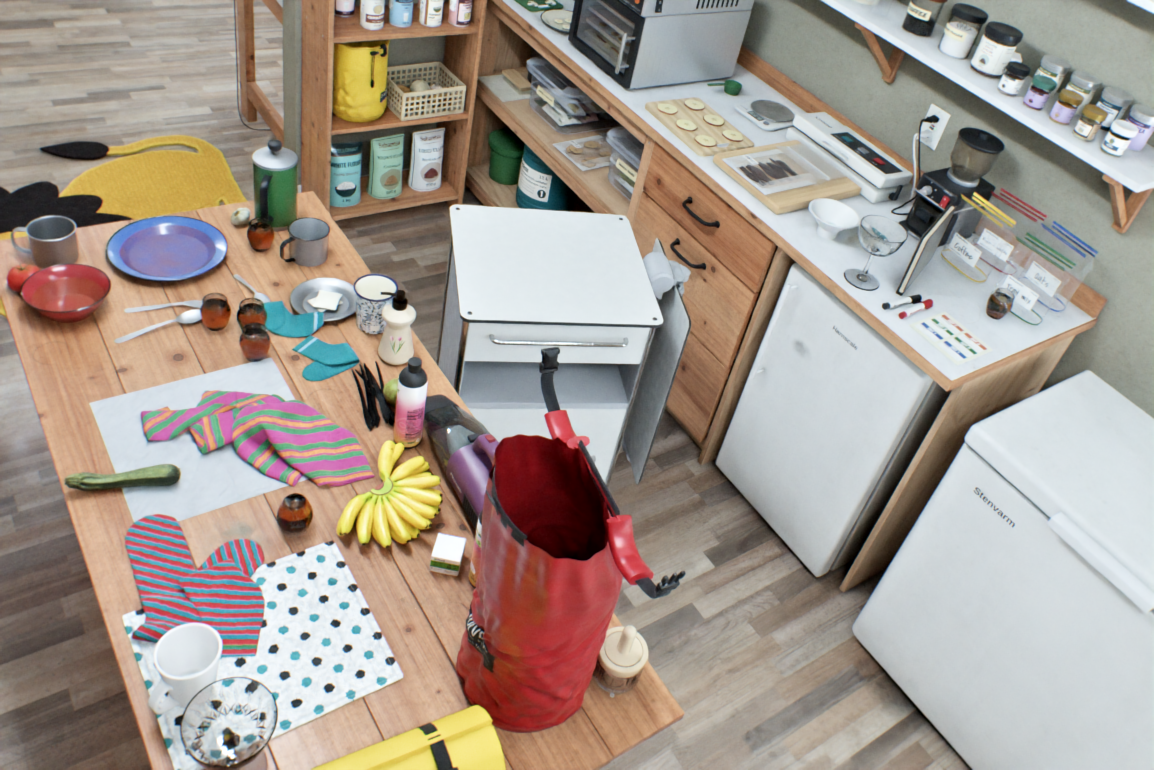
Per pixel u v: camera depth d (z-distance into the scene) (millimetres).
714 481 3003
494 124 3937
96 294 1992
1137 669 1941
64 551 2366
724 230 2673
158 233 2200
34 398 1769
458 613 1603
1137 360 2427
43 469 2536
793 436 2674
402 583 1625
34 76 4002
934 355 2205
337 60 3214
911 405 2314
